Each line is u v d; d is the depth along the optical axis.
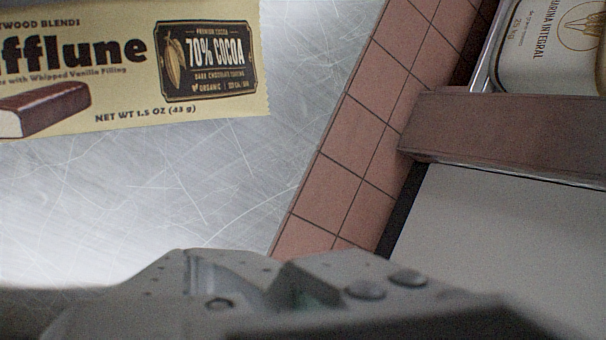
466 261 1.293
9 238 0.192
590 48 1.254
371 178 1.524
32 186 0.195
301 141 0.270
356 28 0.281
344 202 1.475
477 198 1.356
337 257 0.088
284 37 0.254
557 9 1.387
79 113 0.187
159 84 0.199
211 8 0.212
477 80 1.512
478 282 1.237
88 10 0.184
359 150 1.478
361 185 1.504
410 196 1.562
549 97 1.198
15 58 0.169
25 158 0.192
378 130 1.511
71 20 0.180
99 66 0.186
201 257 0.123
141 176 0.222
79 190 0.207
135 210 0.223
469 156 1.323
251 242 0.261
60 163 0.201
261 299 0.096
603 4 1.271
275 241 1.351
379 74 1.481
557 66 1.332
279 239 1.359
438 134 1.447
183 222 0.237
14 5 0.180
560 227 1.127
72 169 0.204
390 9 1.471
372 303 0.068
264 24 0.247
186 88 0.206
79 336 0.059
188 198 0.237
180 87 0.205
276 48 0.253
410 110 1.580
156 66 0.198
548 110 1.184
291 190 0.271
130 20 0.193
